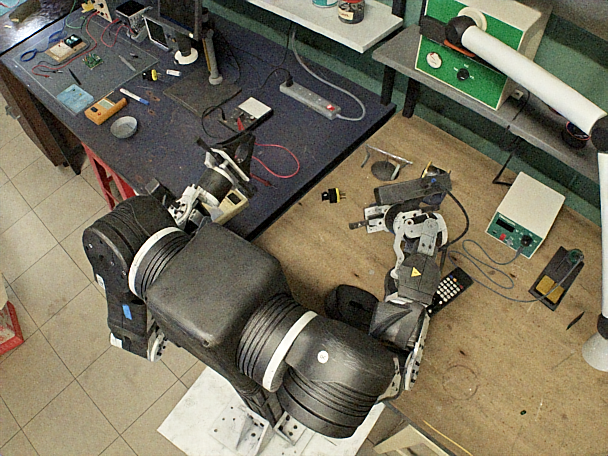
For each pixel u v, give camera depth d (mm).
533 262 1015
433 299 947
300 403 438
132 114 1325
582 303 951
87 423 1523
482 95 867
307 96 1307
